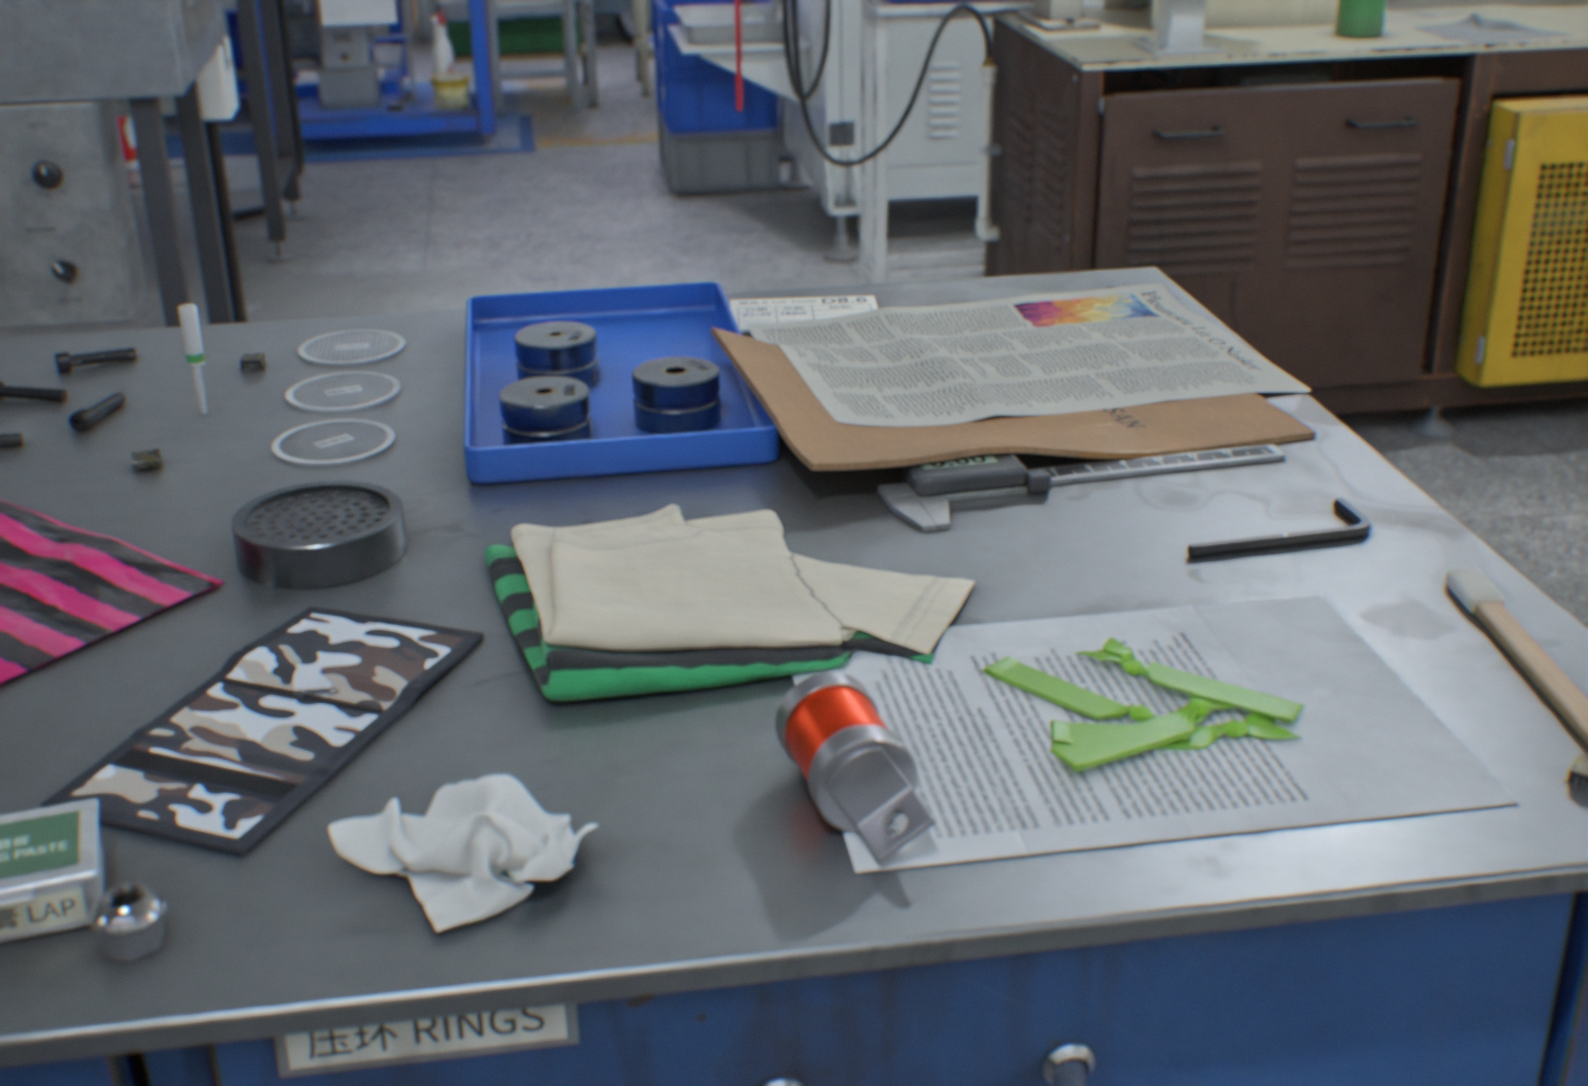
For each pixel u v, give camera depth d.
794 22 3.120
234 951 0.619
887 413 1.054
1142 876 0.650
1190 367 1.124
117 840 0.681
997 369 1.126
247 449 1.037
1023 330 1.200
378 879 0.656
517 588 0.855
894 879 0.651
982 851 0.664
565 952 0.616
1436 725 0.740
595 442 0.982
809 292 1.293
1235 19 3.159
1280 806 0.688
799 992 0.661
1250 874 0.650
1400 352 3.164
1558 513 2.996
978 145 4.426
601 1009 0.651
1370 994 0.703
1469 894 0.649
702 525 0.922
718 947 0.617
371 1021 0.599
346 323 1.246
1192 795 0.696
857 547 0.905
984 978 0.671
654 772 0.718
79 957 0.618
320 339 1.210
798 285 4.223
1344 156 3.000
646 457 0.990
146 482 0.996
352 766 0.726
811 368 1.108
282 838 0.681
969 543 0.907
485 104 5.496
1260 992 0.695
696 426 1.037
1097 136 2.950
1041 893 0.642
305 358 1.175
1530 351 3.301
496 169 5.318
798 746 0.687
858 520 0.935
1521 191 3.010
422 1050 0.644
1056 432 1.023
